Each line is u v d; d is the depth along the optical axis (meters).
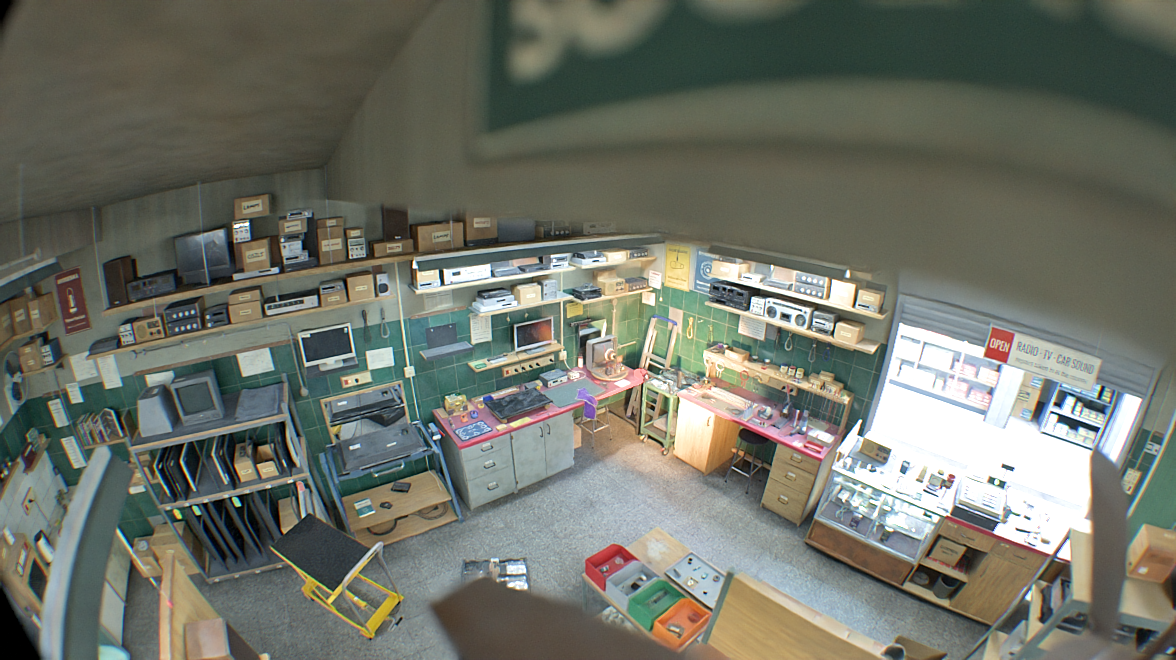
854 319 3.119
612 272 4.591
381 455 2.733
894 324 2.773
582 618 0.278
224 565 1.862
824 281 3.039
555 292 4.015
